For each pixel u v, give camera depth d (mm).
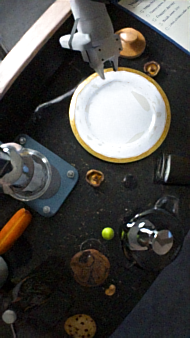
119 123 772
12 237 721
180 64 796
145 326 1531
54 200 742
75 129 762
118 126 771
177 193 748
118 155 749
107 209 751
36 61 747
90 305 717
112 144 762
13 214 759
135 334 1526
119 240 738
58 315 716
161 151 765
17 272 737
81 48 553
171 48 805
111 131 769
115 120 773
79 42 548
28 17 1841
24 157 476
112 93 784
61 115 790
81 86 778
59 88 801
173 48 805
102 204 753
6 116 791
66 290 725
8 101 749
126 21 824
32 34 692
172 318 1529
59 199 742
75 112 769
